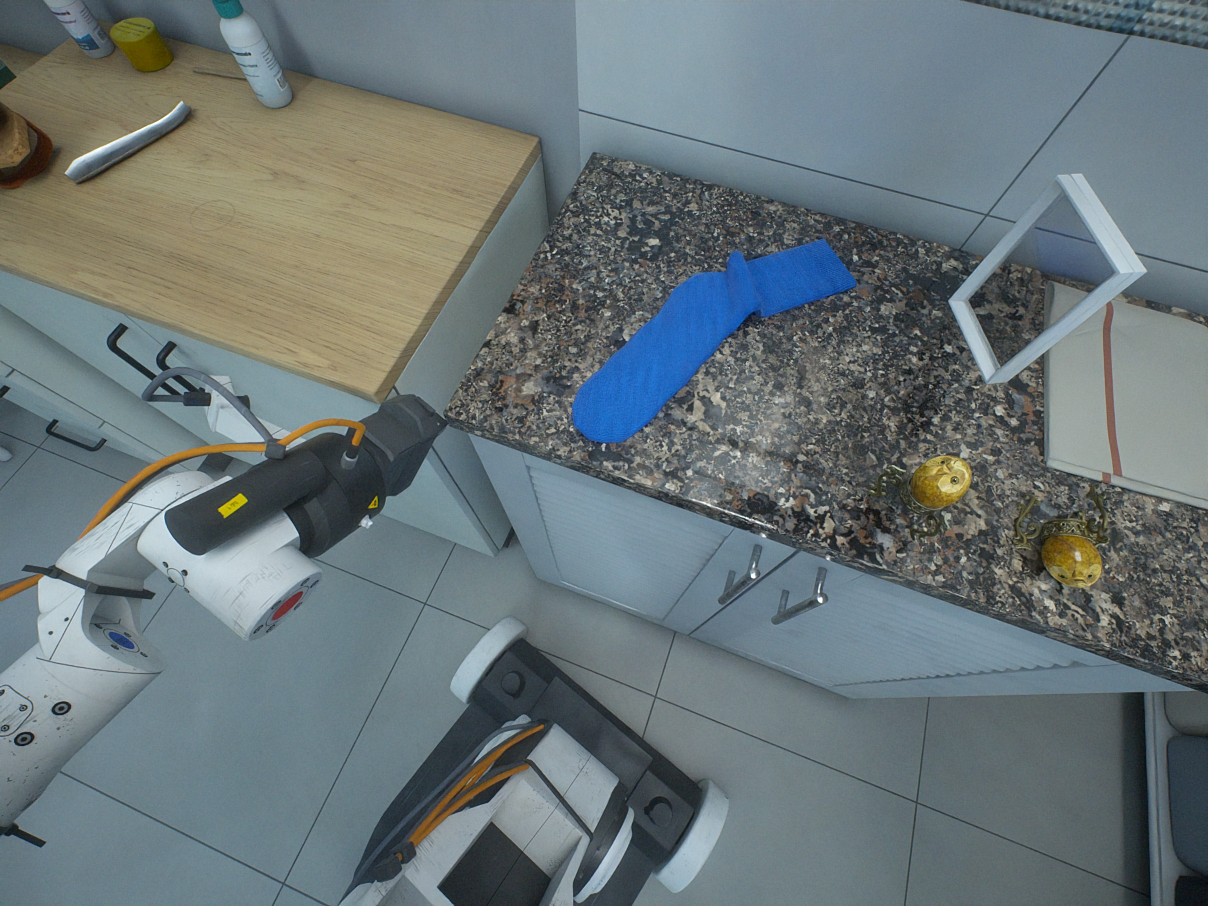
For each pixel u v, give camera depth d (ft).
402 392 2.109
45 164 2.366
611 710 4.054
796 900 3.597
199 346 2.269
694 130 2.230
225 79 2.648
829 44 1.812
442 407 2.477
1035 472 1.801
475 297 2.427
